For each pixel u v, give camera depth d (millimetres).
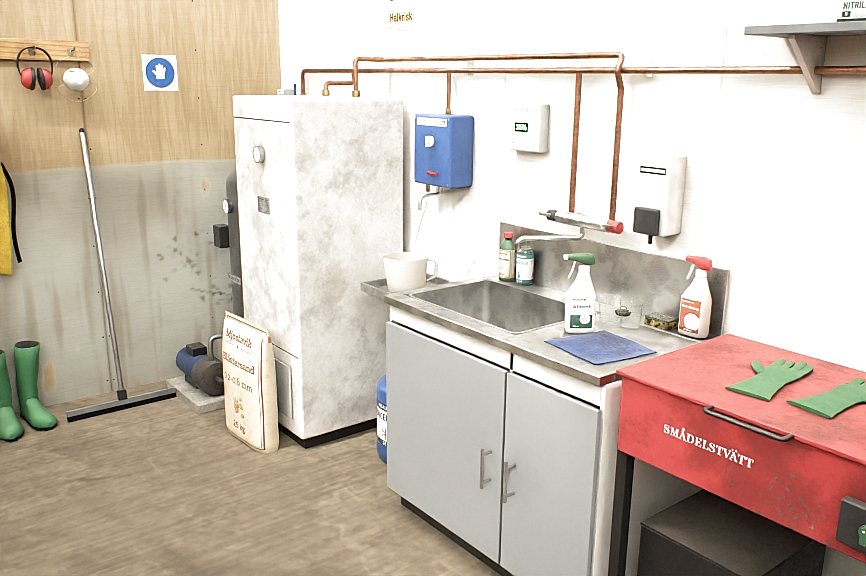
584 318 2508
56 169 3930
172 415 4043
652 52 2571
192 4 4174
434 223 3626
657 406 2041
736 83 2357
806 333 2301
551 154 2988
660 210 2518
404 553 2891
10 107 3750
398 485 3084
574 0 2792
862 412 1862
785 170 2278
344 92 4059
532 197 3102
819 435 1738
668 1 2496
